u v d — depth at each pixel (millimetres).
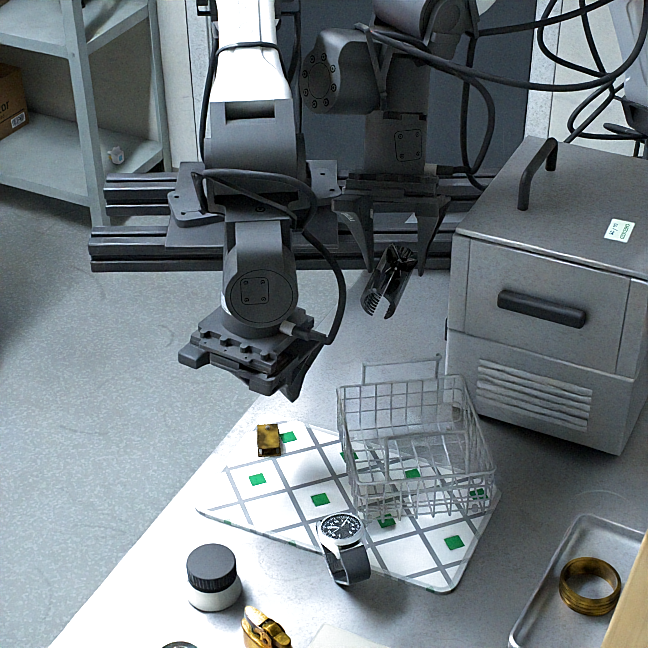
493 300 1128
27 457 2459
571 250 1074
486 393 1191
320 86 1071
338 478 1153
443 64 1038
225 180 970
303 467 1166
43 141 3248
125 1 2991
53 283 2949
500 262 1102
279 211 980
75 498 2365
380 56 1072
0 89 3197
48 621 2125
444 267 1434
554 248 1077
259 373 1037
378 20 1123
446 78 2773
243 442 1195
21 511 2339
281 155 965
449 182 1517
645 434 1203
